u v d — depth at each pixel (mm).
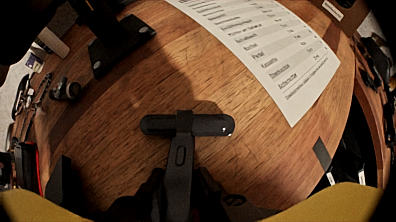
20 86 138
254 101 107
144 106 117
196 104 112
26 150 92
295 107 99
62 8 177
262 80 111
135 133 111
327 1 109
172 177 67
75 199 95
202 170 77
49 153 118
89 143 114
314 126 91
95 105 126
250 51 122
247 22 137
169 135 97
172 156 77
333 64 106
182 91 117
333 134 84
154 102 117
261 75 112
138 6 184
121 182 99
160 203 54
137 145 107
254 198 83
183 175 67
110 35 125
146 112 115
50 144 122
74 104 133
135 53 139
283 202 77
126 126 114
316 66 108
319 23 135
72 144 116
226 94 111
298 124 95
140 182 98
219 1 159
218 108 109
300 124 95
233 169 93
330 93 97
